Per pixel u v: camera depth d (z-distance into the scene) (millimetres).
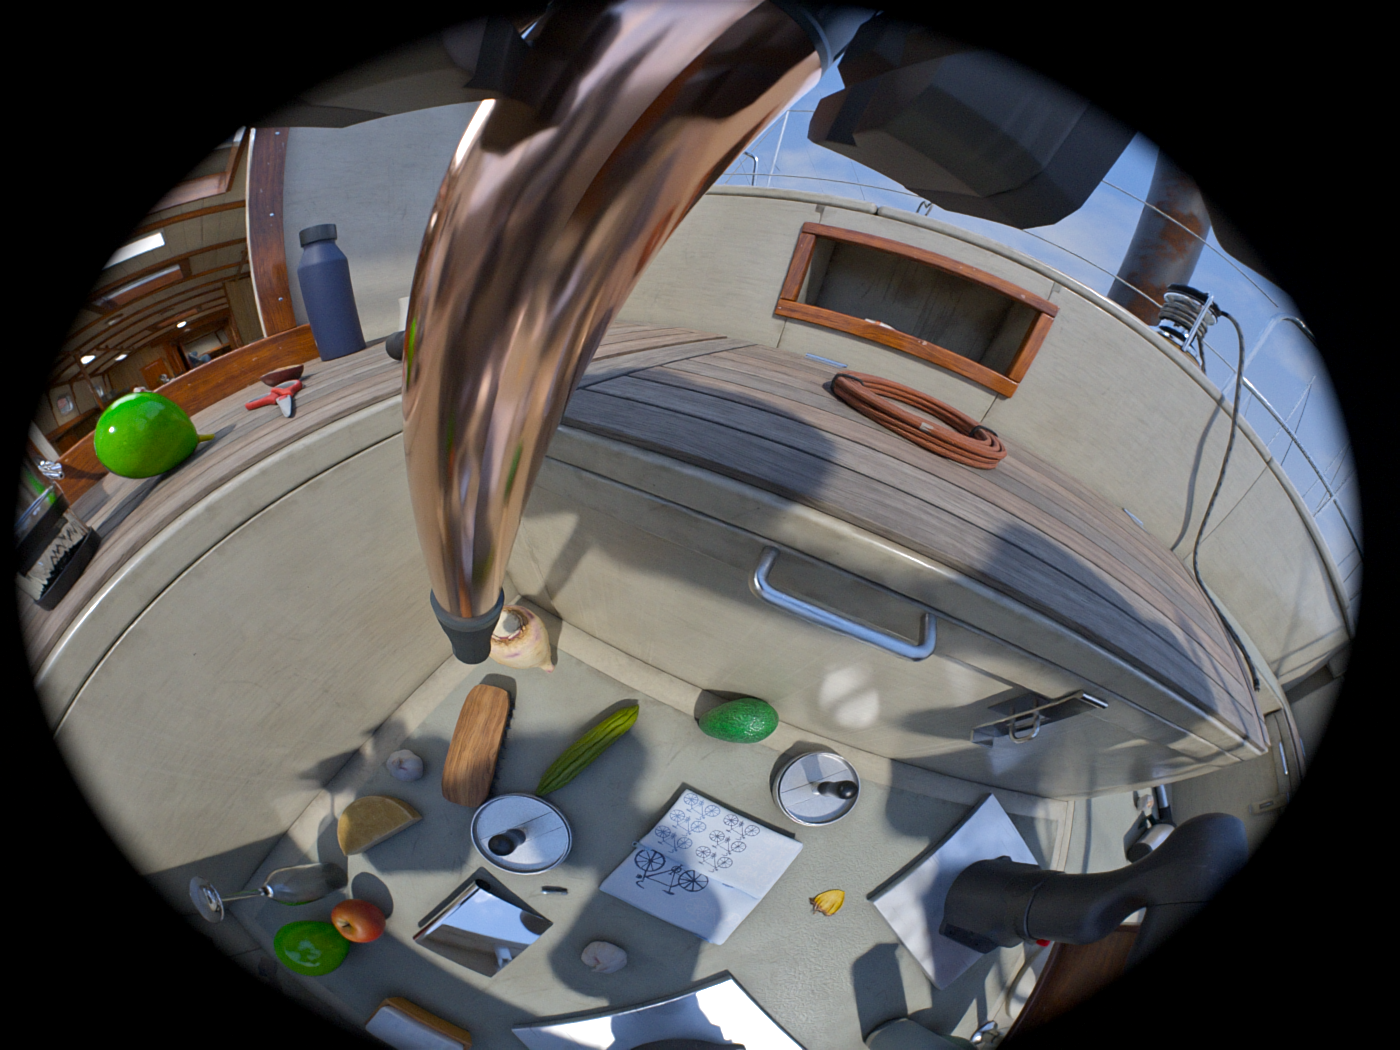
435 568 72
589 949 158
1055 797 300
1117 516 290
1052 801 304
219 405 212
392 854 203
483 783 291
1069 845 219
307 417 170
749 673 357
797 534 166
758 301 461
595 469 197
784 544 176
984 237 226
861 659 247
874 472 184
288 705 193
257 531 145
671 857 275
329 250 188
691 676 449
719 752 401
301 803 192
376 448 219
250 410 187
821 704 343
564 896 223
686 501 184
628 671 477
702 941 191
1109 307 185
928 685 233
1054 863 201
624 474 190
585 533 291
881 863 274
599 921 203
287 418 169
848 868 273
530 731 385
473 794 277
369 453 215
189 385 163
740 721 364
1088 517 237
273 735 172
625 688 455
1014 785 319
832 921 209
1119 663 107
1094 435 325
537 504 294
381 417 208
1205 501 219
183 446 101
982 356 476
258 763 146
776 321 475
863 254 433
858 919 207
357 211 220
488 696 375
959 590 141
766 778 377
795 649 279
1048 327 266
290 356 315
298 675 205
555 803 319
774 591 158
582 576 361
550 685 440
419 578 334
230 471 115
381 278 390
